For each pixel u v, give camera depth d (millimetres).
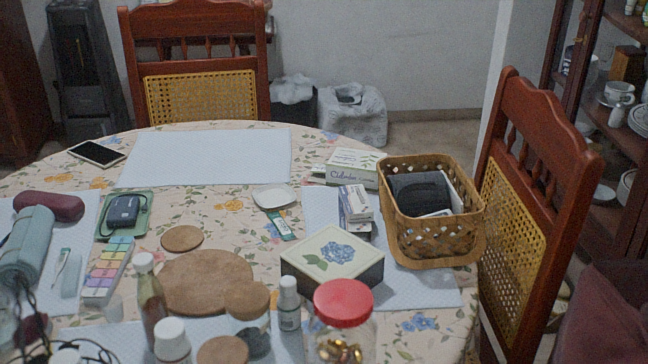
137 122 1830
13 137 2878
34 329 871
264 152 1636
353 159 1494
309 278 1114
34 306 845
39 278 1198
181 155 1620
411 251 1217
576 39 1825
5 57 2743
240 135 1718
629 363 967
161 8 1696
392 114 3469
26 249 1163
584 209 1025
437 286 1183
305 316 1115
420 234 1191
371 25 3182
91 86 2918
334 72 3307
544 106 1131
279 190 1470
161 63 1769
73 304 1135
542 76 2072
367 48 3249
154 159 1601
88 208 1404
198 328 1085
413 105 3460
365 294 941
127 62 1742
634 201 1551
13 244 1174
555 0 2071
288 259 1142
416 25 3204
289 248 1171
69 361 855
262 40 1785
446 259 1229
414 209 1310
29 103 2984
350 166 1463
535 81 2232
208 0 1711
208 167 1567
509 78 1293
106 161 1574
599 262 1041
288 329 1063
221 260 1232
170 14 1708
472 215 1180
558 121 1080
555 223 1070
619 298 990
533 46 2156
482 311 2191
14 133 2874
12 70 2809
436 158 1387
